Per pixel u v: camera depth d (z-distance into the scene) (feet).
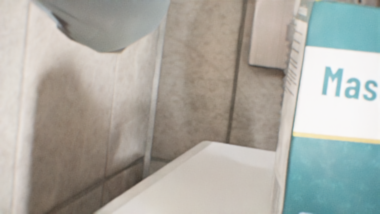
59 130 1.686
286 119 1.295
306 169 1.239
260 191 1.605
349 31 1.207
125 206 1.389
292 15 2.050
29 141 1.551
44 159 1.634
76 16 0.344
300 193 1.247
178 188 1.550
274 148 2.252
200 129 2.286
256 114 2.249
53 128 1.654
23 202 1.566
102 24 0.346
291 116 1.251
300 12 1.291
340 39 1.209
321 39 1.208
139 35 0.358
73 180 1.807
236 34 2.231
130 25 0.349
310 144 1.233
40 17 1.510
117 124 2.043
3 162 1.457
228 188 1.597
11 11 1.393
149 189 1.516
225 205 1.475
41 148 1.611
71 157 1.775
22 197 1.559
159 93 2.295
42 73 1.560
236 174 1.720
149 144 2.312
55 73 1.620
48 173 1.665
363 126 1.230
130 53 2.054
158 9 0.355
